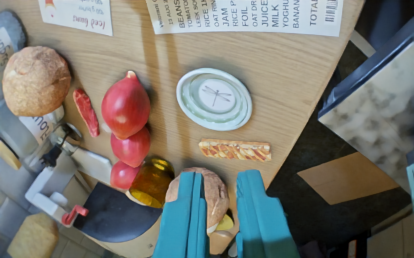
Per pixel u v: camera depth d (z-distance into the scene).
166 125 0.377
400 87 0.275
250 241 0.069
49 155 0.467
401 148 0.349
